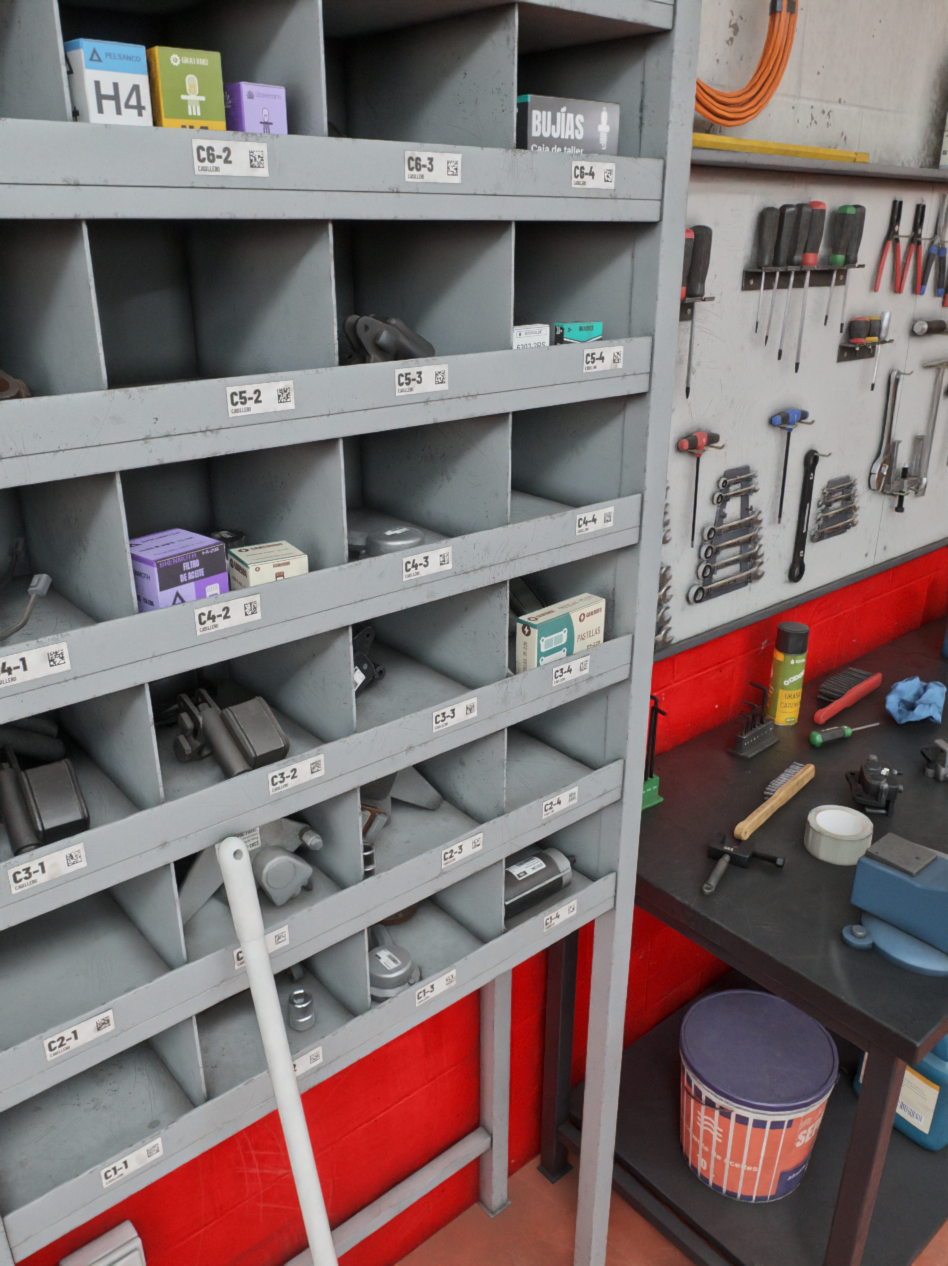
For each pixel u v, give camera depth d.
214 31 0.895
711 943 1.517
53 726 1.024
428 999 1.215
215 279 1.007
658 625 1.764
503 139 0.940
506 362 0.996
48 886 0.838
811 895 1.521
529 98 0.960
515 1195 1.997
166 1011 0.959
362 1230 1.702
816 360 1.842
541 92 1.160
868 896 1.432
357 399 0.895
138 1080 1.107
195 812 0.913
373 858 1.145
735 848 1.593
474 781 1.247
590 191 1.001
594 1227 1.687
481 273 1.009
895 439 2.126
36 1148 1.024
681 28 1.010
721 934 1.461
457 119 0.980
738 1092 1.709
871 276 1.879
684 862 1.598
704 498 1.741
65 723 1.082
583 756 1.400
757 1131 1.718
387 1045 1.656
